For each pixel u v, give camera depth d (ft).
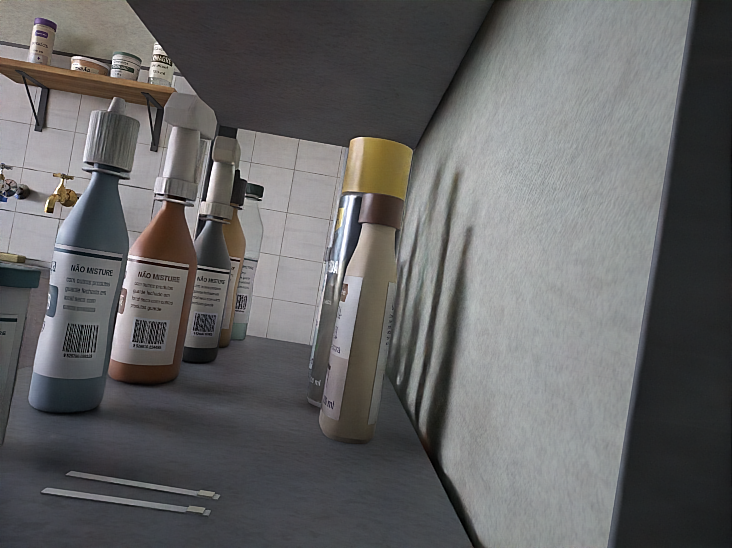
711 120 0.334
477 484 1.050
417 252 2.510
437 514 1.031
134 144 1.354
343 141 3.271
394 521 0.968
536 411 0.822
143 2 1.881
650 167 0.613
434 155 2.477
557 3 1.048
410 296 2.500
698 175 0.333
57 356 1.238
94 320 1.282
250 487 1.014
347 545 0.850
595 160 0.761
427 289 2.044
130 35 7.004
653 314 0.331
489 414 1.048
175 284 1.688
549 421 0.770
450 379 1.424
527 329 0.918
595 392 0.653
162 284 1.654
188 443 1.200
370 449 1.379
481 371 1.150
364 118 2.762
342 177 6.754
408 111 2.549
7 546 0.697
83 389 1.274
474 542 1.011
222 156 2.186
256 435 1.339
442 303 1.705
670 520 0.330
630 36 0.716
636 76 0.682
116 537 0.762
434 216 2.171
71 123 6.958
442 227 1.939
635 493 0.329
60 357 1.239
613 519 0.331
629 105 0.687
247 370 2.179
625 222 0.649
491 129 1.428
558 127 0.930
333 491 1.061
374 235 1.456
